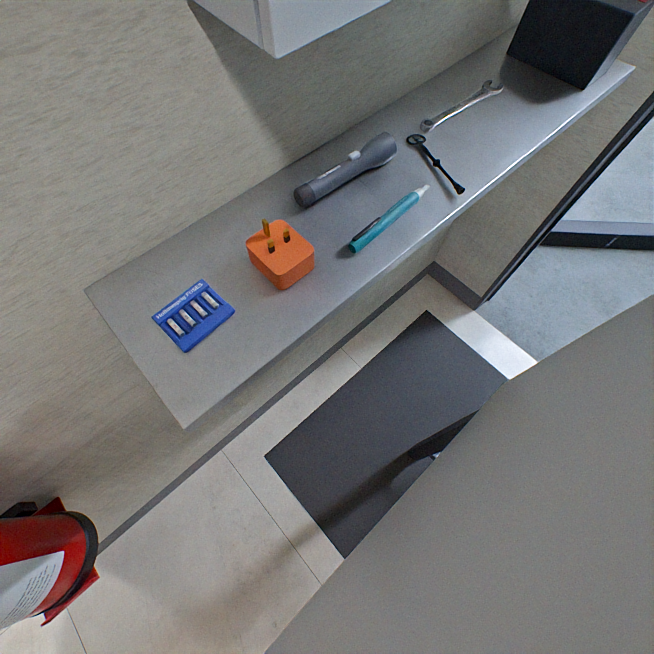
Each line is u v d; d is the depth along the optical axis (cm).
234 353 37.7
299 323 39.3
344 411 132.1
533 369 52.7
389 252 43.6
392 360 141.1
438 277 155.9
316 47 40.7
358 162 47.0
